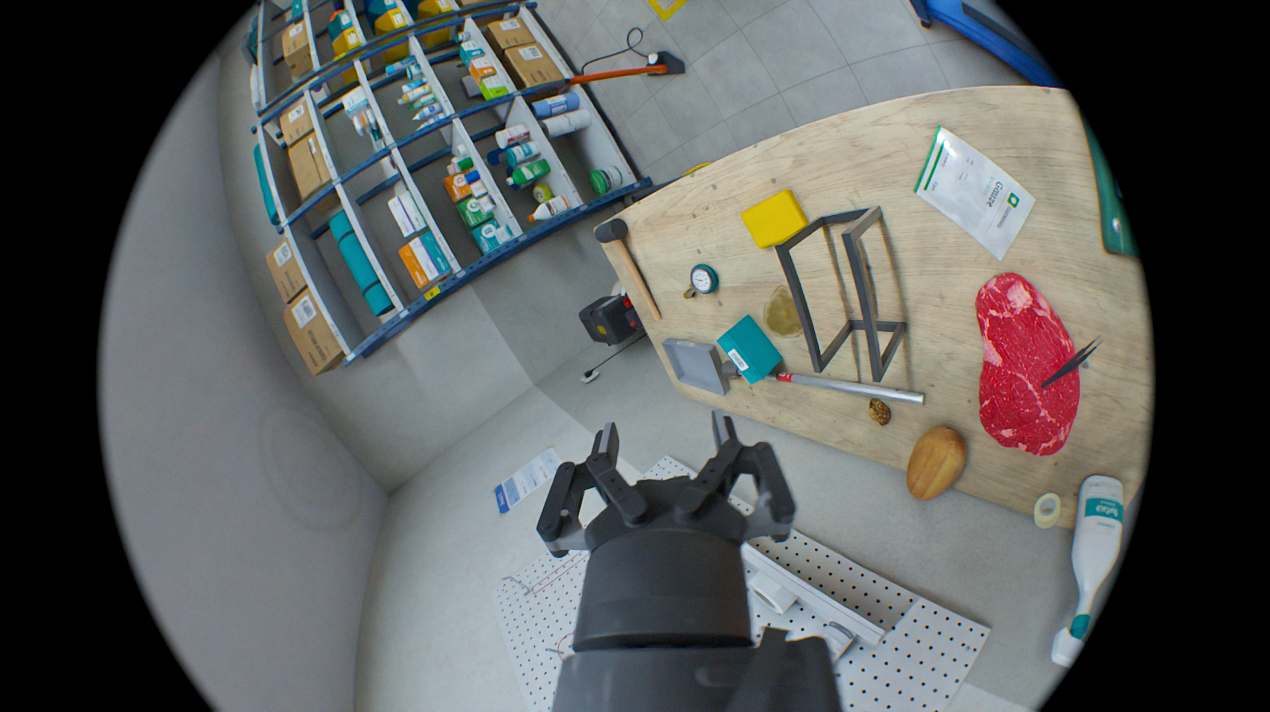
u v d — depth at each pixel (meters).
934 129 0.161
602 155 1.742
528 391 2.053
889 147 0.223
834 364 0.509
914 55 0.339
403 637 0.649
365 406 1.590
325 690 0.349
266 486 0.705
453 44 1.241
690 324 0.821
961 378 0.295
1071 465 0.124
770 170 0.382
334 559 0.876
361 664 0.556
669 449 0.938
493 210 1.567
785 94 0.828
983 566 0.234
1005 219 0.143
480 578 0.794
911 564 0.338
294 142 0.778
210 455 0.445
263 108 0.510
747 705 0.053
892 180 0.249
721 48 0.835
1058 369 0.131
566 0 0.997
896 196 0.257
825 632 0.288
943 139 0.158
